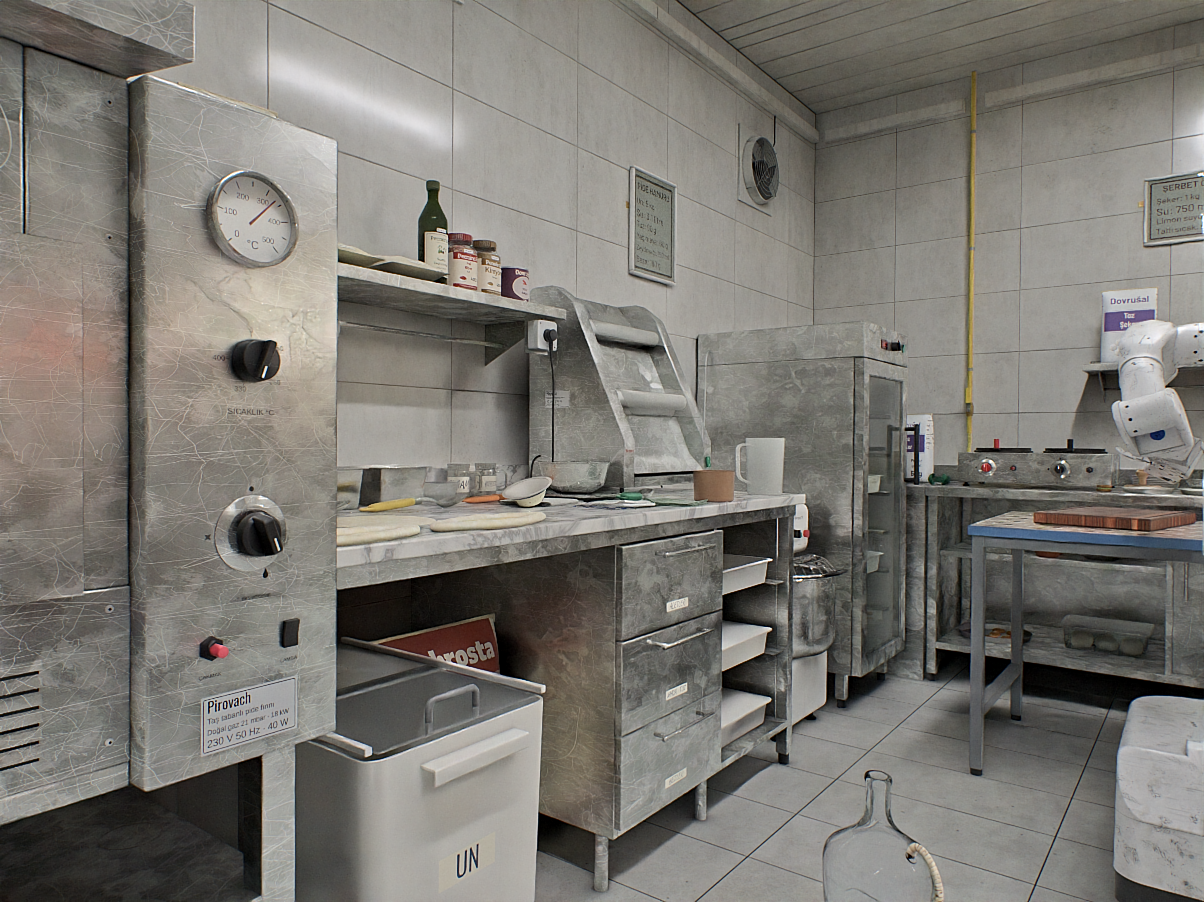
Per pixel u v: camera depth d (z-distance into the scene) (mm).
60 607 764
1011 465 3511
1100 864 2046
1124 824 1781
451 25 2446
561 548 1723
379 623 2265
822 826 2239
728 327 3844
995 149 4062
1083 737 2936
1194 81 3578
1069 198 3869
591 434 2496
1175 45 3618
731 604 2769
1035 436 3962
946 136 4201
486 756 1253
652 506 2115
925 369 4271
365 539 1303
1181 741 1851
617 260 3133
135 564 807
